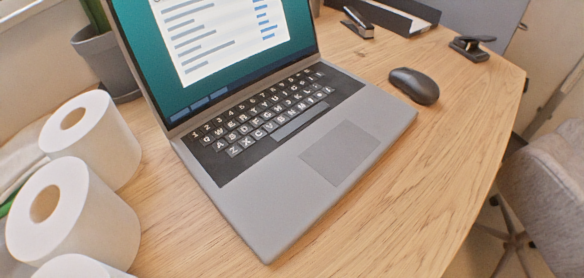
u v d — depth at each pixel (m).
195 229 0.246
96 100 0.248
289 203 0.250
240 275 0.215
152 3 0.233
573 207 0.338
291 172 0.276
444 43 0.573
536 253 0.780
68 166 0.180
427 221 0.244
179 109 0.308
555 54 0.858
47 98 0.397
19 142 0.308
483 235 0.894
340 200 0.268
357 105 0.353
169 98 0.294
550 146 0.546
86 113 0.232
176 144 0.308
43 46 0.334
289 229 0.231
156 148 0.325
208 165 0.284
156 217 0.254
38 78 0.359
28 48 0.311
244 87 0.366
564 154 0.530
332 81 0.395
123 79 0.375
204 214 0.259
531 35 0.935
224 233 0.244
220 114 0.344
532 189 0.463
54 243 0.130
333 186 0.263
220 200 0.253
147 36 0.246
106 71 0.348
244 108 0.349
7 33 0.265
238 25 0.319
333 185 0.264
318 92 0.372
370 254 0.225
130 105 0.396
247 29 0.331
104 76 0.357
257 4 0.325
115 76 0.363
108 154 0.245
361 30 0.546
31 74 0.343
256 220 0.238
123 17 0.218
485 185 0.269
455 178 0.280
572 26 0.708
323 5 0.736
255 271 0.218
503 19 0.537
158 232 0.242
